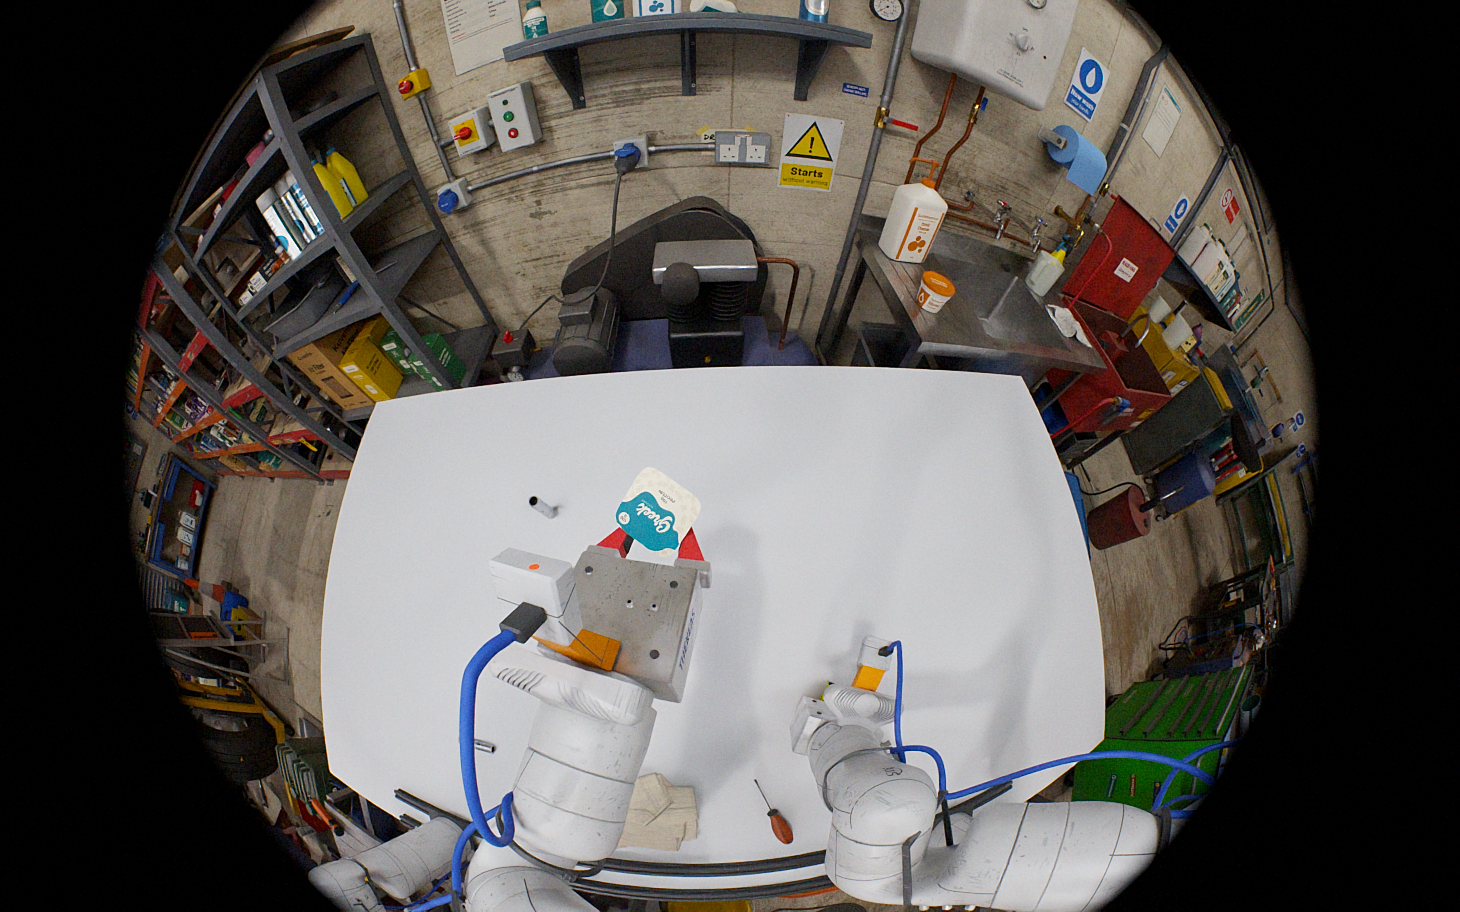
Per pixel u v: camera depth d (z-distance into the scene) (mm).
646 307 1124
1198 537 1177
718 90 596
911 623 491
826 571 539
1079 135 387
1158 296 880
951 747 373
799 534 569
